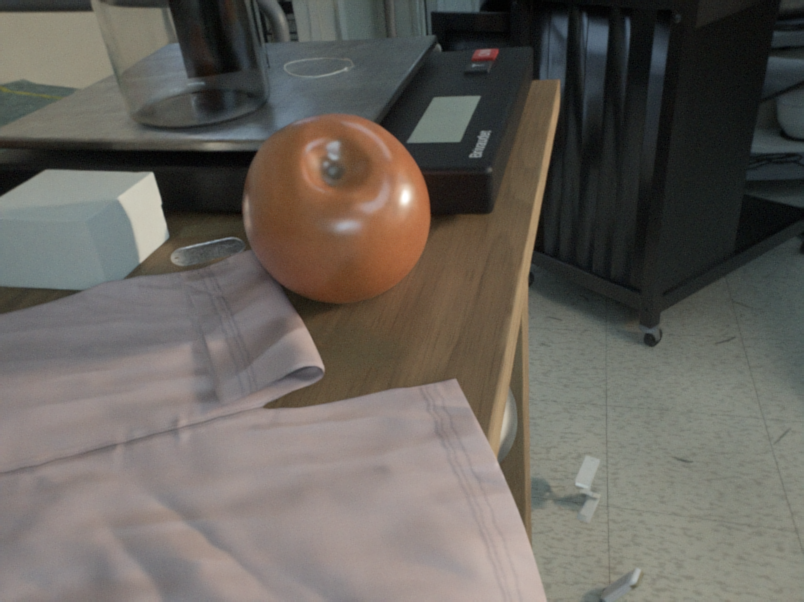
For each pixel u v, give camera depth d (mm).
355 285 417
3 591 299
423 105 644
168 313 464
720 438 1616
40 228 485
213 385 394
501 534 298
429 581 278
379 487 321
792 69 1963
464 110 619
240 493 327
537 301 2143
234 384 390
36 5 948
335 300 432
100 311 475
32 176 604
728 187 1845
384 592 277
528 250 519
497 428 373
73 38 1235
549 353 1925
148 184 536
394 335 423
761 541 1394
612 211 1838
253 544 302
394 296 460
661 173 1656
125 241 514
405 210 411
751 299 2047
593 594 1325
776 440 1600
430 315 438
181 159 585
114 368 420
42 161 606
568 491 1525
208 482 335
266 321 431
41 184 536
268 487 328
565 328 2014
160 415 379
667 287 1856
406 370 394
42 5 946
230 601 281
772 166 2503
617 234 1853
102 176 541
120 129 600
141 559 302
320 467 335
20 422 386
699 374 1800
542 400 1770
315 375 392
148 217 539
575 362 1883
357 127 421
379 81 653
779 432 1619
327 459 339
